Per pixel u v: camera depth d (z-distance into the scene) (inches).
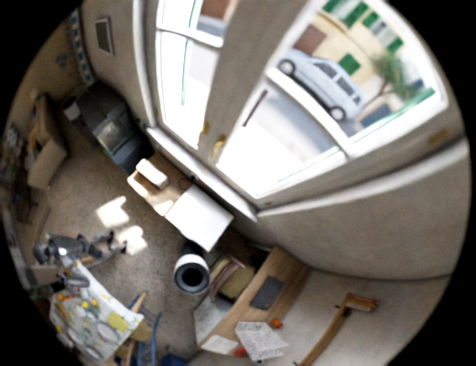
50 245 10.44
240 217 47.92
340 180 14.82
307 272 47.28
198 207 40.55
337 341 14.57
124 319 21.45
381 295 15.57
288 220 27.45
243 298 37.42
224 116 19.41
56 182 40.51
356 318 16.78
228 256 50.49
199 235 38.31
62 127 46.95
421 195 5.23
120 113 28.26
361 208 12.71
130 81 20.97
